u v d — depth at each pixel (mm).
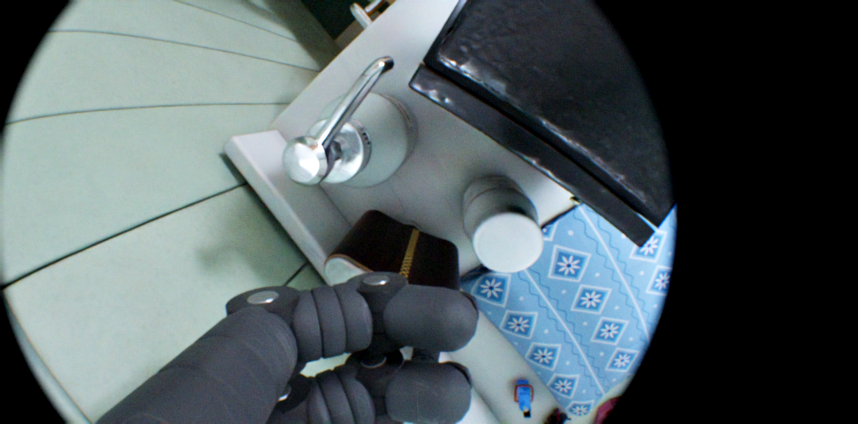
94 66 212
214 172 254
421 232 275
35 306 116
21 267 119
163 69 274
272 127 322
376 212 280
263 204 280
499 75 114
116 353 135
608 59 96
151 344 150
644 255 219
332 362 238
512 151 124
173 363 54
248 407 51
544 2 99
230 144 258
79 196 159
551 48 103
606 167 110
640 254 221
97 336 132
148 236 181
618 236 225
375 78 119
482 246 187
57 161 157
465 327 76
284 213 261
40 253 129
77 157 169
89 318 133
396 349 88
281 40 593
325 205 307
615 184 111
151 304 161
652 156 100
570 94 106
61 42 194
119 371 131
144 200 191
